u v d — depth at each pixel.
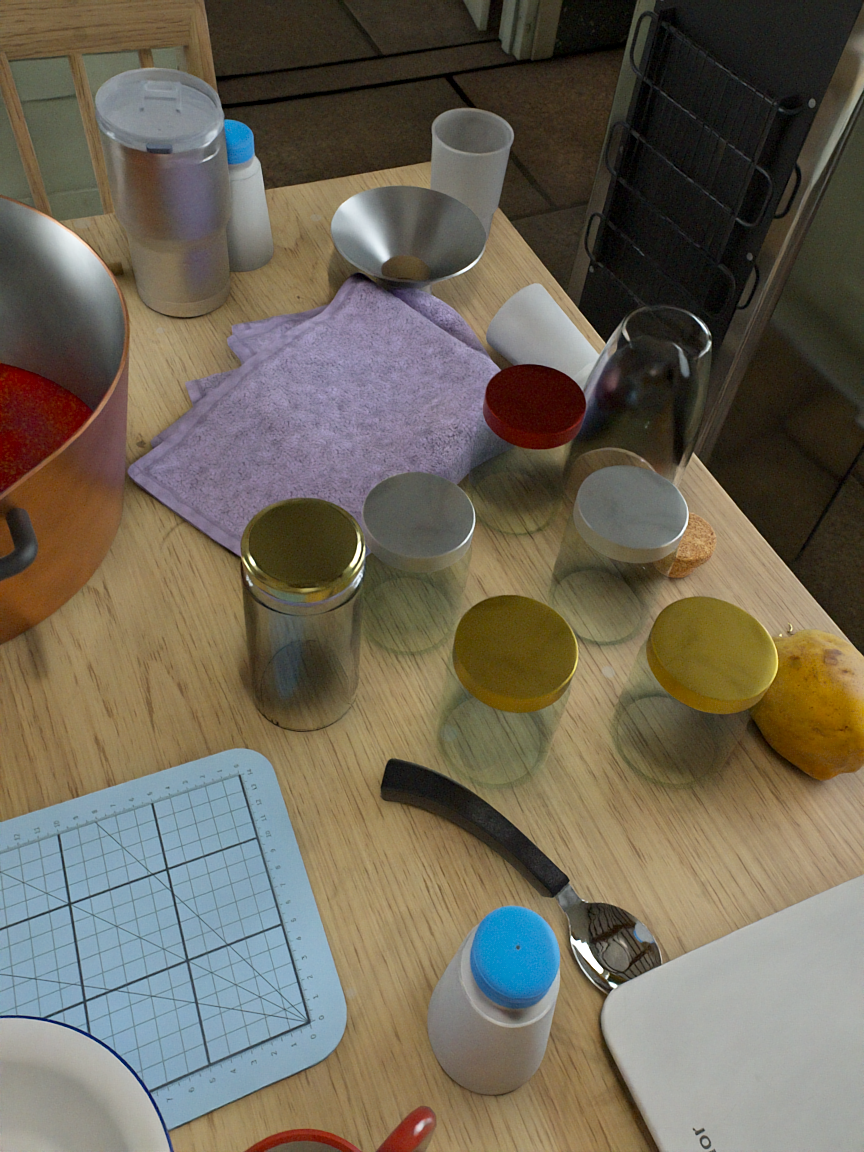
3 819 0.593
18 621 0.649
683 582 0.739
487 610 0.581
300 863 0.586
